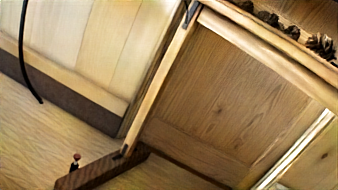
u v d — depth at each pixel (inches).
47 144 45.28
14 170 37.21
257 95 48.12
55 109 54.61
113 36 45.75
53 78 52.33
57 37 48.61
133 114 55.18
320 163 47.93
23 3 42.86
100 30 45.77
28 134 44.81
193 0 30.98
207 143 56.01
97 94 50.28
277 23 24.00
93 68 50.08
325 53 20.99
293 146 50.30
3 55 52.84
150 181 50.56
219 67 47.36
